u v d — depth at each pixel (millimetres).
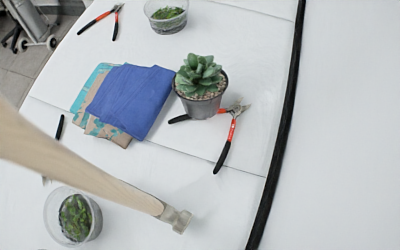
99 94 434
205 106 377
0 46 1629
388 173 108
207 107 381
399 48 117
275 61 477
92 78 468
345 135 191
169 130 422
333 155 206
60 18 1677
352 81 200
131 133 395
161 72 446
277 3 539
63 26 1626
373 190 119
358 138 163
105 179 164
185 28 519
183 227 321
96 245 340
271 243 301
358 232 117
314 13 435
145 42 506
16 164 80
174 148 408
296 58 563
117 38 516
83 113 427
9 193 371
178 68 474
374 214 108
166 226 356
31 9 1253
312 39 418
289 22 525
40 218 354
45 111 446
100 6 574
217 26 520
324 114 266
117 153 407
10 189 375
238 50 490
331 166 203
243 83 456
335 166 194
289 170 355
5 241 327
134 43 507
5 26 1756
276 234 297
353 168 158
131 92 425
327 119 251
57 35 1588
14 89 1401
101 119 402
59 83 473
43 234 342
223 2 553
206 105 375
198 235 349
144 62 483
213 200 372
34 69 1461
